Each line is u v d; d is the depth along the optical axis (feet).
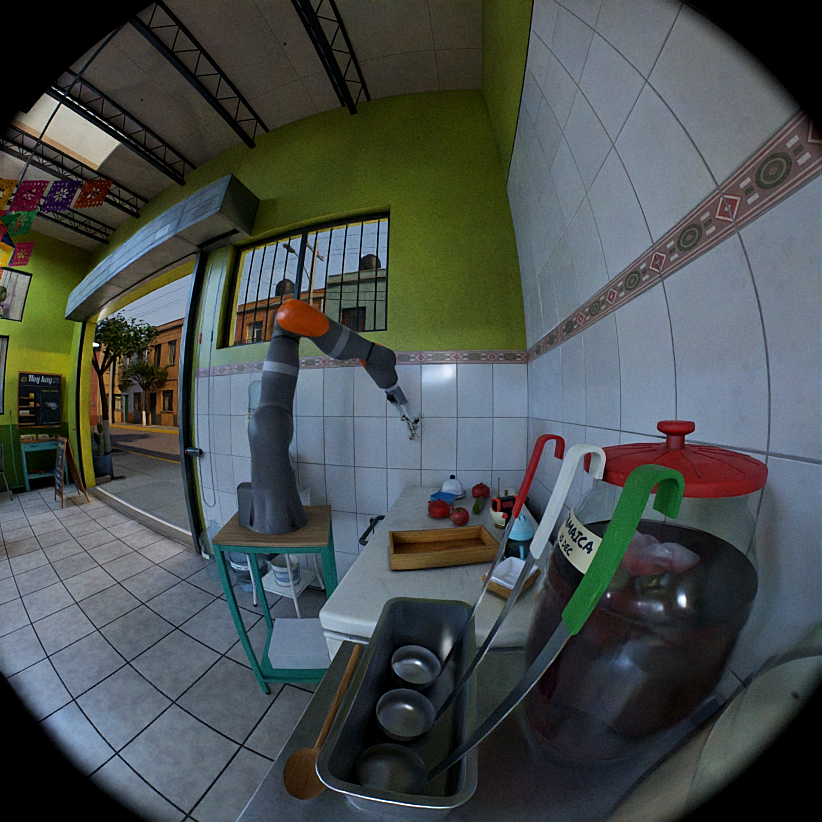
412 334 5.131
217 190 4.501
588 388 2.403
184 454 5.875
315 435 5.437
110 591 3.077
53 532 3.697
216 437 5.891
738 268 0.588
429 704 0.821
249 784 0.849
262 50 2.676
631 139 0.950
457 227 4.970
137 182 5.632
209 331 5.951
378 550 2.557
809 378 0.320
